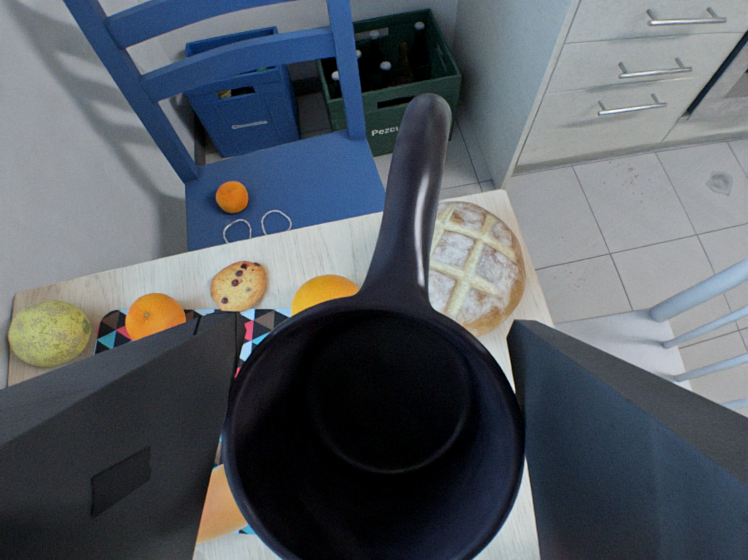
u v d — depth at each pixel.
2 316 0.492
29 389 0.057
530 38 0.916
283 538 0.115
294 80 1.484
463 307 0.405
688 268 1.259
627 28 0.804
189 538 0.088
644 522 0.054
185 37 1.226
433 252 0.413
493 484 0.118
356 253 0.502
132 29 0.591
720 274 0.593
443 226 0.428
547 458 0.092
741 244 1.280
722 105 1.073
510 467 0.108
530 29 0.904
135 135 0.976
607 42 0.835
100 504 0.058
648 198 1.349
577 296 1.242
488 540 0.107
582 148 1.205
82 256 0.695
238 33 1.214
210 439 0.102
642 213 1.331
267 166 0.893
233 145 1.409
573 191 1.366
